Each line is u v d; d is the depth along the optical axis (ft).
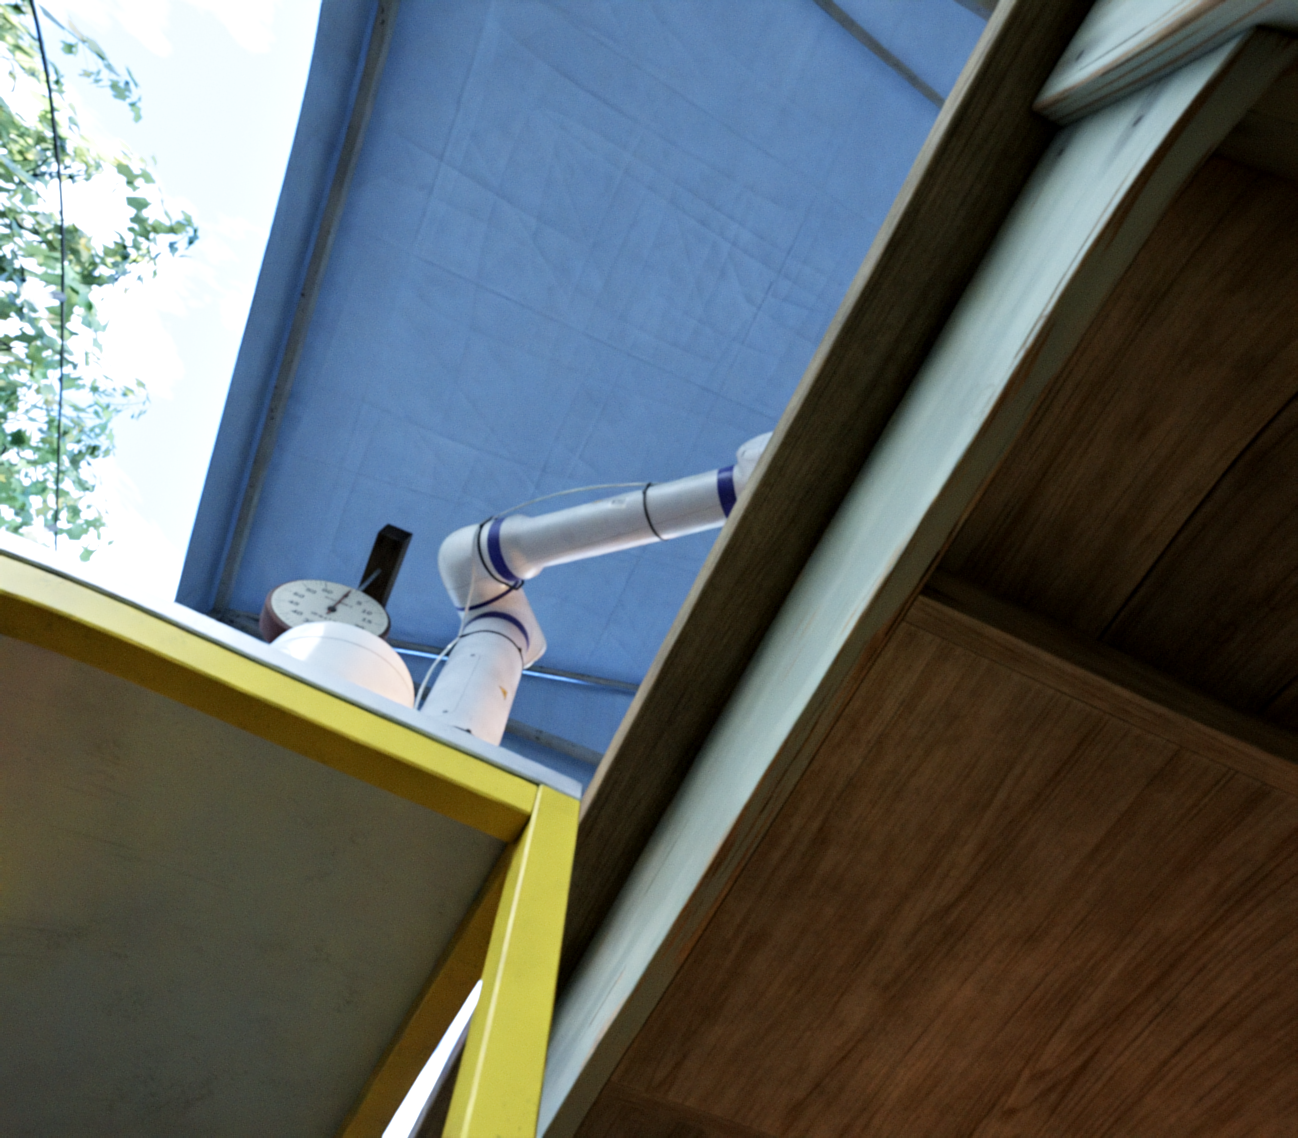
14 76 23.666
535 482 7.695
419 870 1.470
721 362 7.773
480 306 6.716
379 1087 1.561
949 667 1.392
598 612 8.816
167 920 1.511
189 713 1.342
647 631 9.241
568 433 7.545
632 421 7.713
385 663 2.295
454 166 6.168
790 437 1.633
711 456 8.273
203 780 1.393
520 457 7.512
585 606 8.713
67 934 1.513
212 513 6.498
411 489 7.327
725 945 1.635
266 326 6.010
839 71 6.843
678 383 7.705
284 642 2.219
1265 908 1.586
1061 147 1.370
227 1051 1.637
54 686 1.321
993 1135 1.839
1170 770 1.475
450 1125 0.878
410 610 7.999
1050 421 1.622
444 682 3.304
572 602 8.621
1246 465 1.658
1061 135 1.392
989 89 1.401
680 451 8.102
